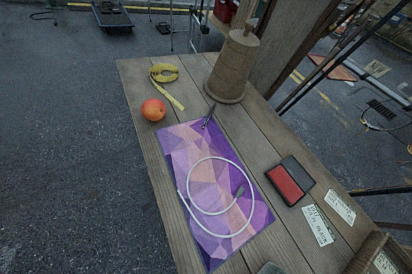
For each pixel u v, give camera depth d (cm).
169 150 38.8
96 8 202.8
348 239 35.3
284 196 36.5
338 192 42.0
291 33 82.4
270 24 92.0
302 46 79.0
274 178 39.0
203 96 53.6
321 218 36.7
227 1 240.0
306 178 42.2
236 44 38.7
